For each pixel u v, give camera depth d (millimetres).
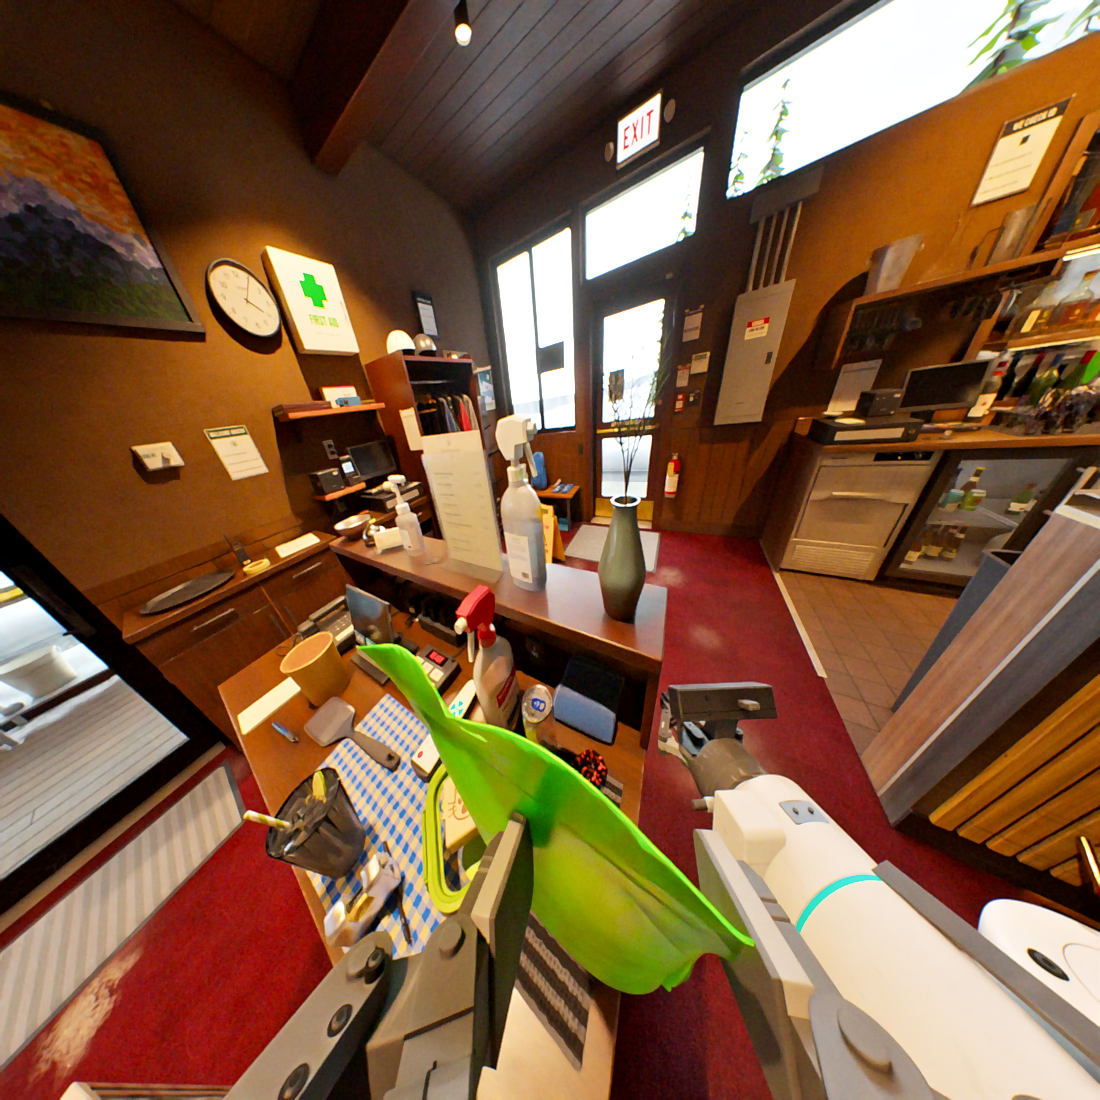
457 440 529
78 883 1228
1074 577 635
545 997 291
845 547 1974
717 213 2011
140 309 1225
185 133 1283
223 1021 870
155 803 1468
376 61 1277
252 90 1452
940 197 1546
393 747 544
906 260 1552
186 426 1383
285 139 1585
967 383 1601
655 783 1208
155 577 1351
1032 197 1418
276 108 1539
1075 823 722
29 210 1001
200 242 1357
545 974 303
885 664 1487
